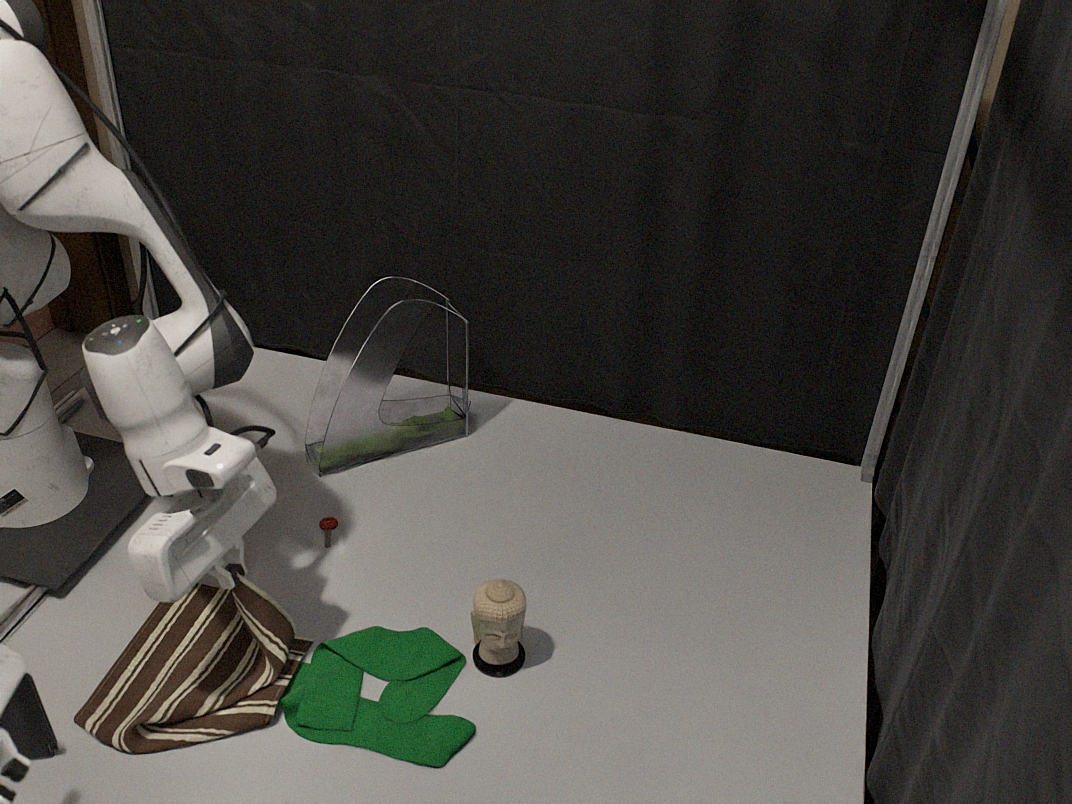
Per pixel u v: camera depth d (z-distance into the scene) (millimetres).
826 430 1605
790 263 1461
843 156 1358
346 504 1482
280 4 1462
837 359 1531
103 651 1237
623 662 1259
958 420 1048
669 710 1201
